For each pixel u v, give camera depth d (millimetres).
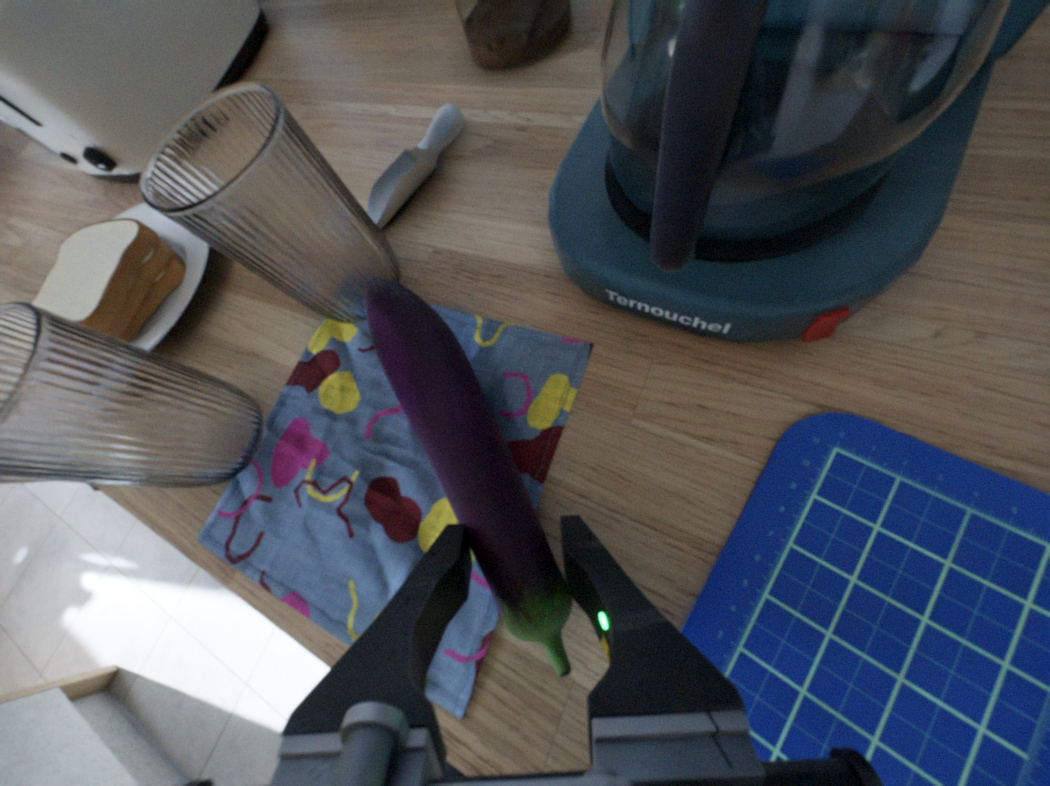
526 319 248
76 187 468
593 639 182
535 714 178
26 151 543
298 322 299
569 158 230
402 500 228
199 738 1124
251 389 288
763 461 188
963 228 200
